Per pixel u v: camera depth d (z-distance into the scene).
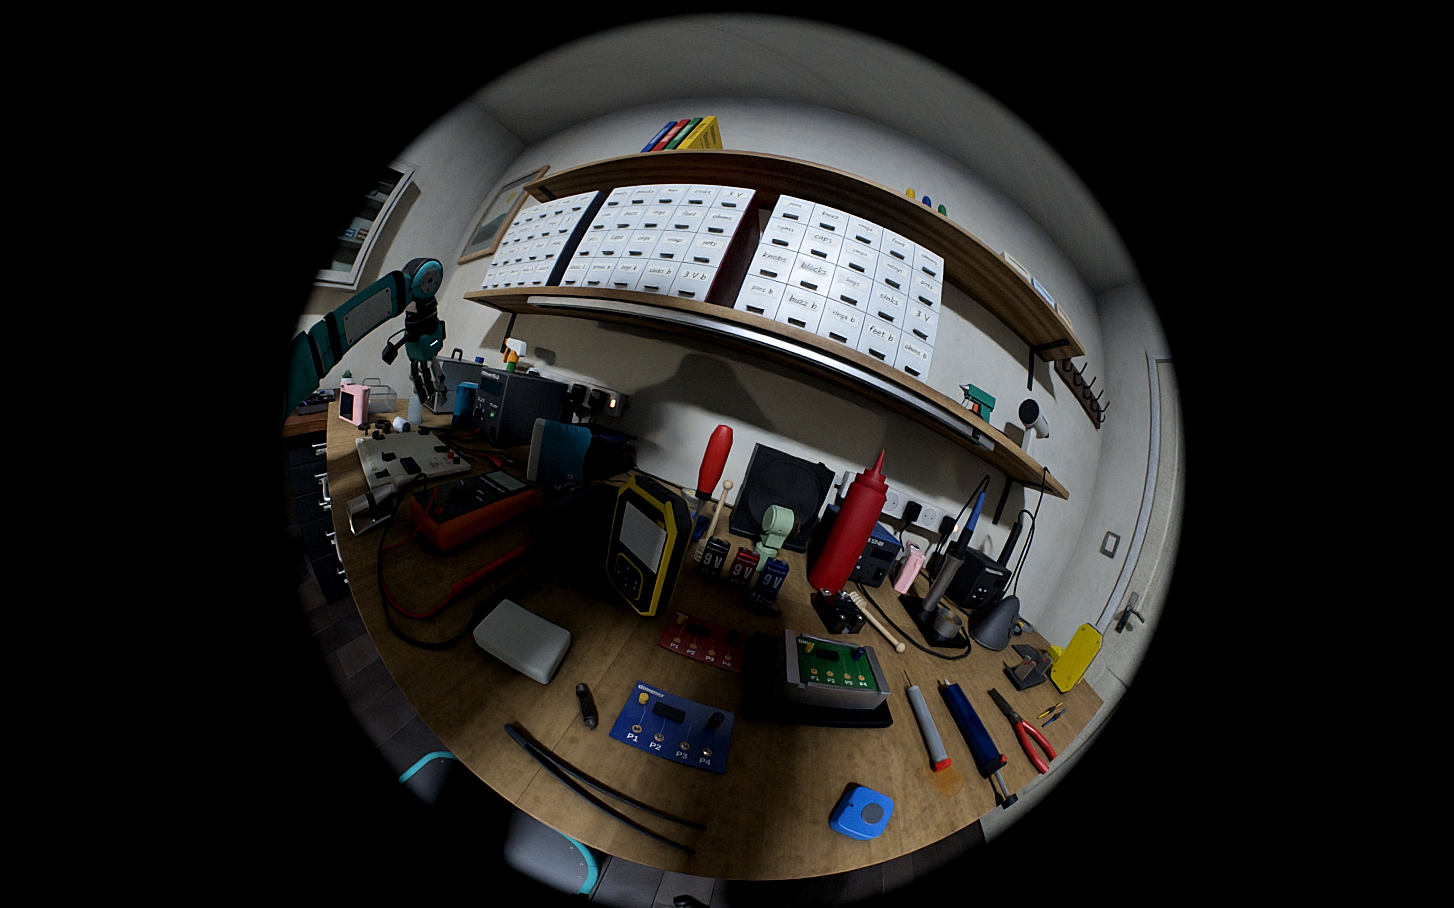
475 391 0.421
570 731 0.085
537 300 0.417
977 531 0.534
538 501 0.311
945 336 0.483
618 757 0.082
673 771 0.083
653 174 0.400
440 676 0.060
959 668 0.199
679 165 0.364
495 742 0.050
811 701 0.145
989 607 0.358
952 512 0.540
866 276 0.340
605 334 0.591
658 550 0.187
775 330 0.367
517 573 0.183
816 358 0.375
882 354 0.352
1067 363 0.373
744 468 0.594
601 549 0.225
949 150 0.271
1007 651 0.221
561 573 0.213
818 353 0.373
